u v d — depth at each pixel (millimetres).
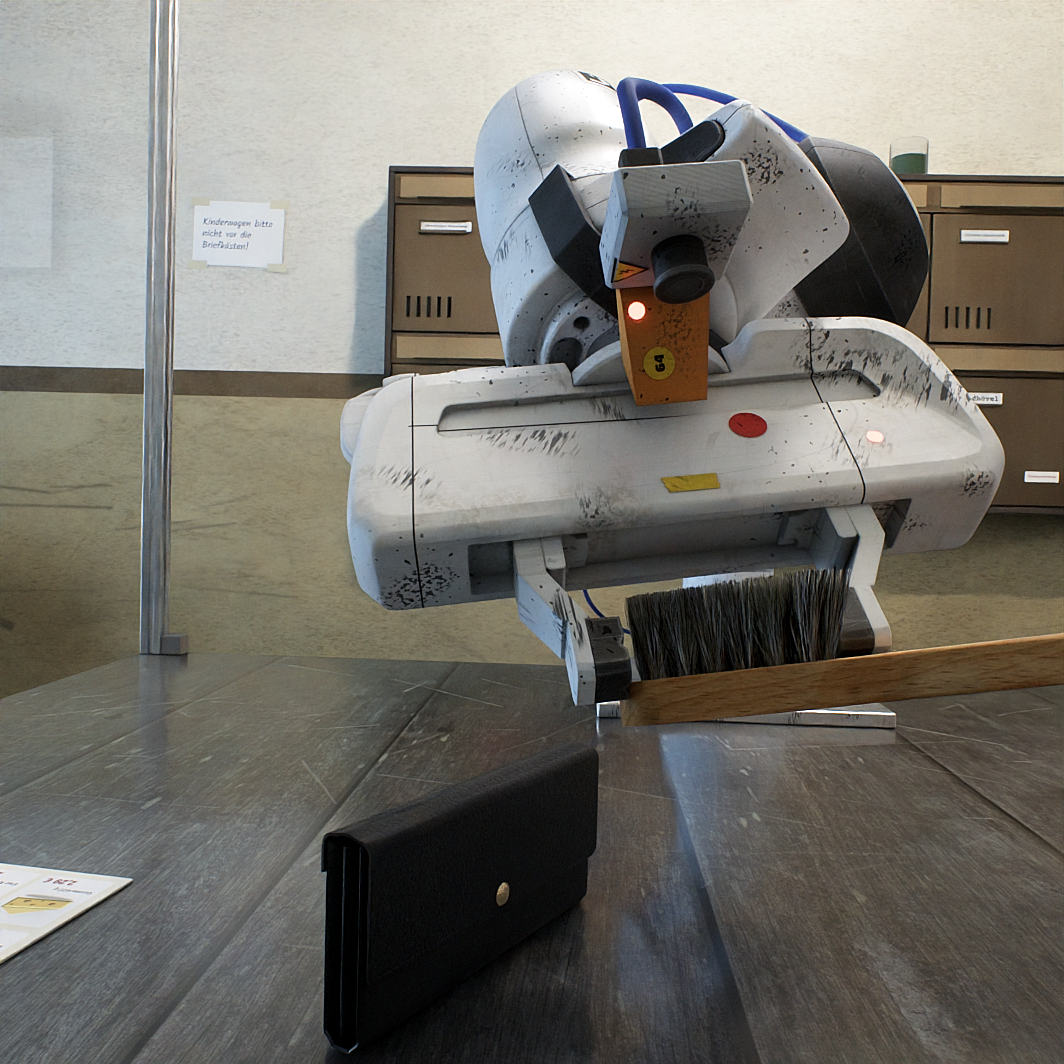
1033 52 2118
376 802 716
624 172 251
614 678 246
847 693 235
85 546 2214
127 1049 388
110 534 2212
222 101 2179
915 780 815
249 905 529
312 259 2181
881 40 2128
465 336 2023
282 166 2178
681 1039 407
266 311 2187
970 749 930
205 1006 423
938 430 293
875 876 596
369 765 816
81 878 554
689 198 249
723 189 251
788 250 333
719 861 615
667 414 302
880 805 742
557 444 288
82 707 1007
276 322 2187
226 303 2190
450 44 2159
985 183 1980
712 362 308
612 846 637
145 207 2191
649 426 294
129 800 705
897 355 312
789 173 311
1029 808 745
